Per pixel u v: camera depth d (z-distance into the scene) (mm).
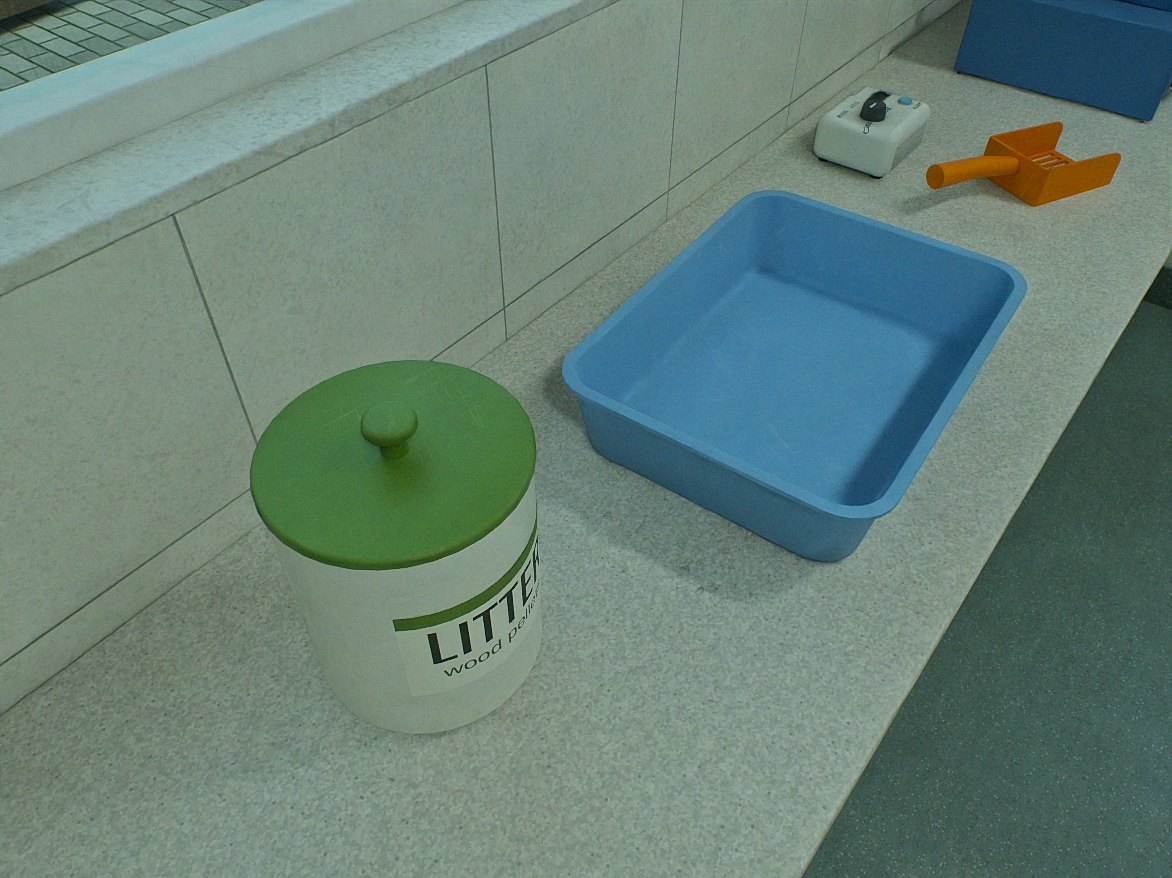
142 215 572
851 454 835
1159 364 2256
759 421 866
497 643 598
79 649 688
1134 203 1154
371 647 560
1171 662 1663
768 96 1201
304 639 699
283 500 525
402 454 549
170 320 622
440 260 819
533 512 581
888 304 985
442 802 610
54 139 588
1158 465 2013
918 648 695
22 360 553
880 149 1161
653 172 1051
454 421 572
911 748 1544
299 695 666
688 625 709
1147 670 1651
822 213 978
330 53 724
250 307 672
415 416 539
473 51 737
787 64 1204
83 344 579
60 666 681
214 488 724
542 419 873
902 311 979
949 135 1284
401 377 602
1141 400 2163
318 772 625
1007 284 891
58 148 592
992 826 1452
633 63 922
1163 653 1676
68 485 617
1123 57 1278
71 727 648
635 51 916
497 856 585
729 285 1009
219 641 698
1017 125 1305
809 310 990
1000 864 1411
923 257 937
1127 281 1034
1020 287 874
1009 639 1696
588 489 809
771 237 1022
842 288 1007
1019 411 882
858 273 987
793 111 1286
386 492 530
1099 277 1040
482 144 795
